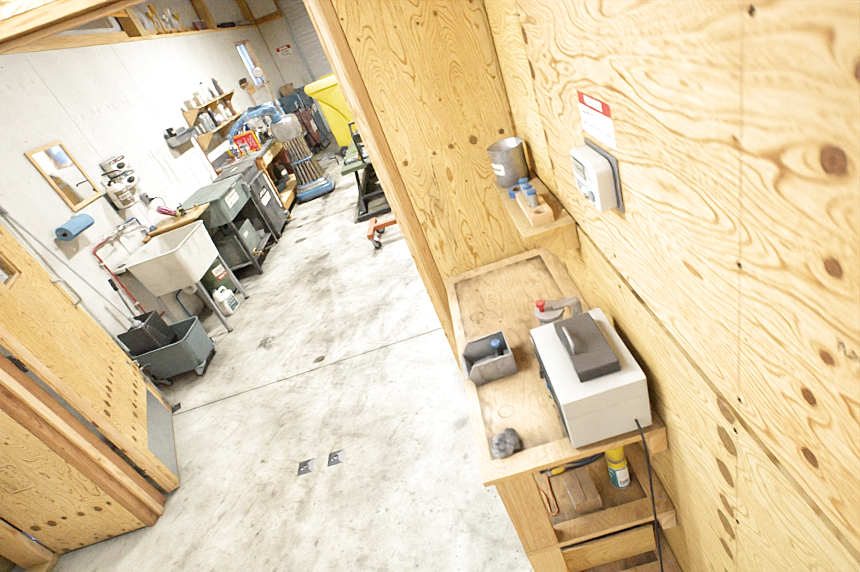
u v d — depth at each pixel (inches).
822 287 15.42
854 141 12.44
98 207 146.78
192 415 126.03
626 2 21.96
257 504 93.85
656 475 49.76
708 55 17.23
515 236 73.03
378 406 106.76
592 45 27.74
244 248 186.56
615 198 31.92
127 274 149.35
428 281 83.68
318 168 257.21
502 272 67.40
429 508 81.47
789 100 14.14
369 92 60.01
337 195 251.90
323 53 384.02
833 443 17.70
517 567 69.05
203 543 90.05
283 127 239.89
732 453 27.53
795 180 15.00
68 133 145.09
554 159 47.67
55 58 150.55
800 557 23.62
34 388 82.96
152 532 96.34
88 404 89.72
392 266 162.46
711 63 17.22
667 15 18.98
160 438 110.55
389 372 115.60
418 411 101.64
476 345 52.44
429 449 92.17
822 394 17.33
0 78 128.84
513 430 42.85
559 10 31.31
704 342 26.13
